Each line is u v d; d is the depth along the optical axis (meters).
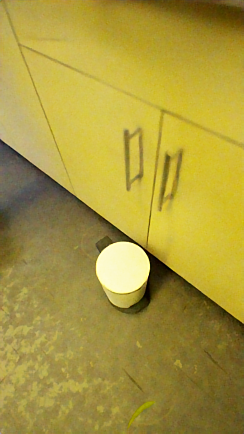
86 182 0.792
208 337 0.826
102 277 0.673
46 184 1.235
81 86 0.452
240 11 0.216
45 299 0.915
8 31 0.492
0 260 1.010
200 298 0.898
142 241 0.815
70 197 1.183
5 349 0.826
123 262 0.693
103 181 0.690
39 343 0.833
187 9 0.243
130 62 0.337
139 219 0.702
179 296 0.905
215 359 0.790
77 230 1.078
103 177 0.671
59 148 0.747
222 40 0.241
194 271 0.689
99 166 0.639
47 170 1.015
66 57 0.424
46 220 1.113
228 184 0.369
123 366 0.788
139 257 0.701
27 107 0.697
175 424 0.704
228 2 0.187
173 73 0.303
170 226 0.598
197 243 0.564
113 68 0.366
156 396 0.742
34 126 0.764
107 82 0.396
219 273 0.592
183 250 0.643
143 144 0.445
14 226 1.101
